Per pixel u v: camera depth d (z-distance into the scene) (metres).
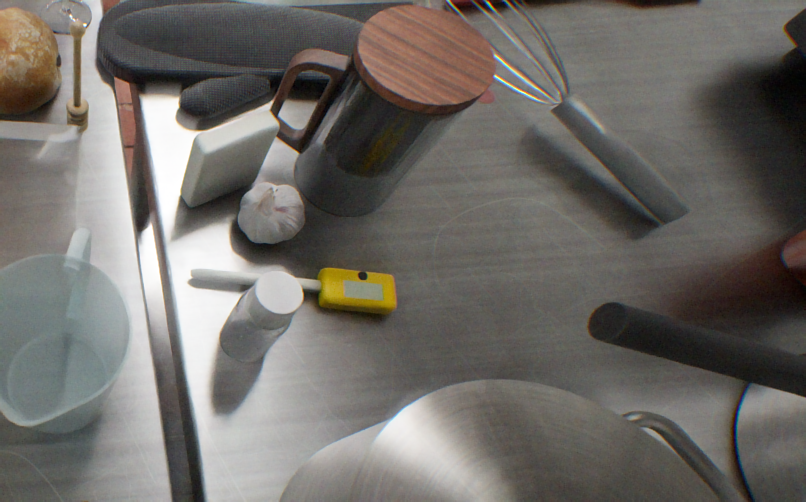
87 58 0.546
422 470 0.262
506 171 0.491
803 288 0.445
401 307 0.442
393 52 0.363
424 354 0.426
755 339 0.429
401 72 0.356
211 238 0.467
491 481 0.257
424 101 0.347
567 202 0.478
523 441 0.265
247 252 0.462
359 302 0.427
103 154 0.501
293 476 0.386
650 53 0.544
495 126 0.511
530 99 0.504
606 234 0.466
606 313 0.296
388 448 0.270
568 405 0.277
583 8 0.568
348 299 0.428
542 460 0.261
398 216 0.474
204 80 0.514
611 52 0.545
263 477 0.392
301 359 0.426
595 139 0.475
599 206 0.477
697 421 0.405
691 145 0.501
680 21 0.560
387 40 0.367
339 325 0.436
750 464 0.384
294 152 0.501
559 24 0.560
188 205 0.475
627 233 0.466
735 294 0.444
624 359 0.424
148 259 0.888
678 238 0.464
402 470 0.264
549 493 0.254
